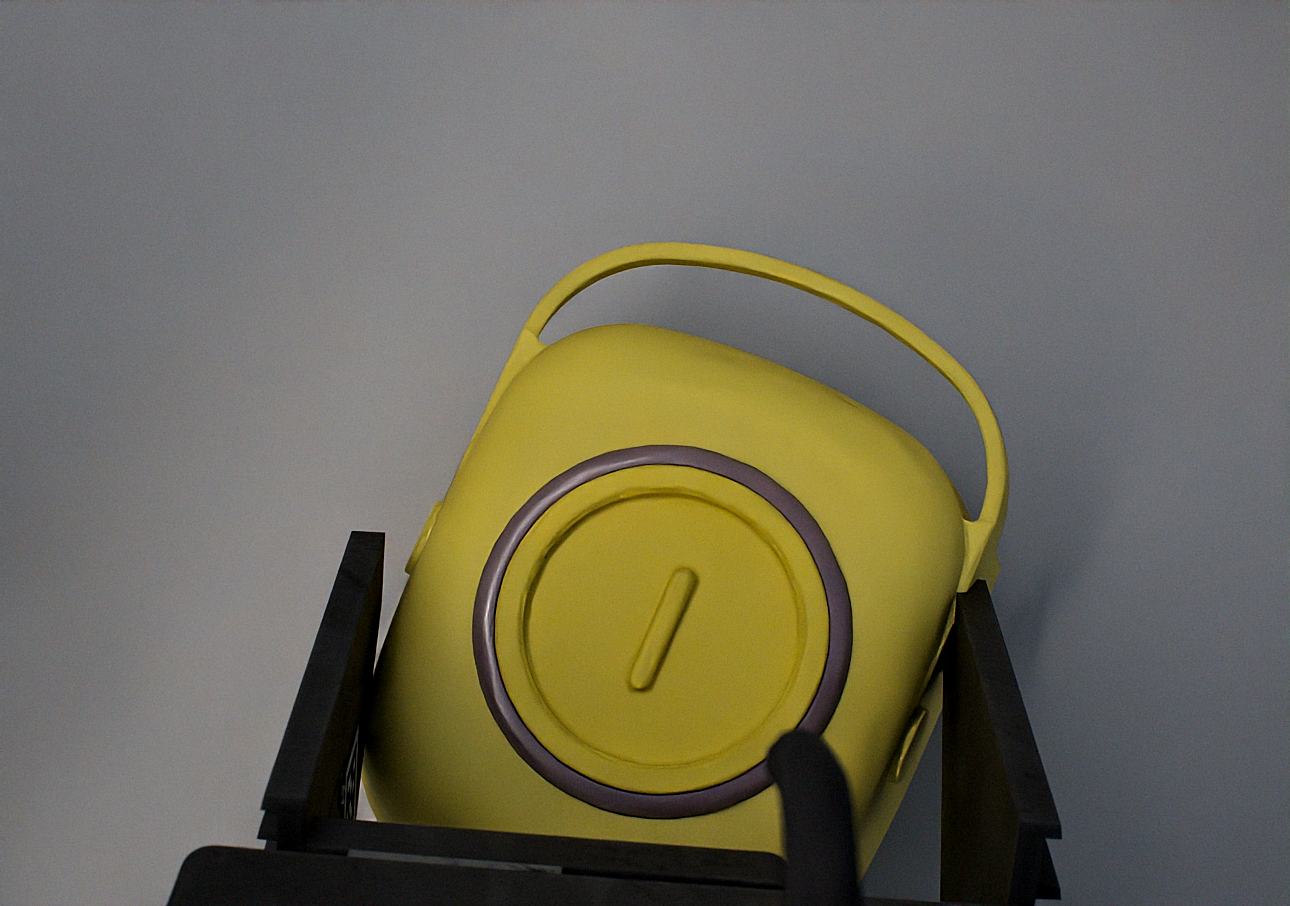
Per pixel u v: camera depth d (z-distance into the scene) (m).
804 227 0.393
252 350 0.393
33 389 0.393
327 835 0.271
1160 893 0.373
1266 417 0.385
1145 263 0.390
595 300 0.392
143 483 0.390
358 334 0.393
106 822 0.381
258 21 0.402
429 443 0.389
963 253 0.391
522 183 0.396
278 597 0.386
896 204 0.393
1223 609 0.380
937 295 0.390
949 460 0.386
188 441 0.391
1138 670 0.379
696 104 0.397
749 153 0.395
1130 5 0.397
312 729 0.282
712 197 0.394
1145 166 0.393
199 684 0.384
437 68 0.400
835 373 0.389
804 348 0.390
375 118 0.399
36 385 0.394
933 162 0.394
